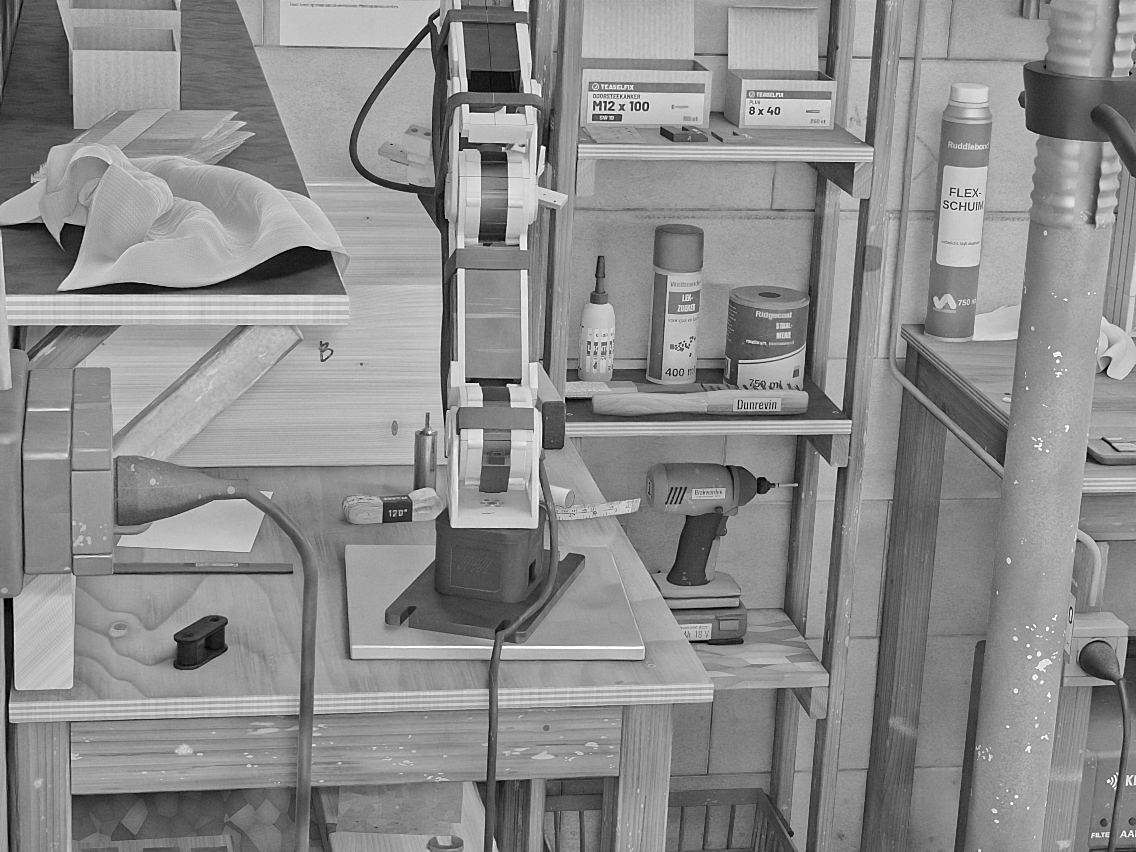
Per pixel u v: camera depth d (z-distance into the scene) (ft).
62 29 7.743
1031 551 6.142
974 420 9.938
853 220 10.591
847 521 10.160
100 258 4.815
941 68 10.457
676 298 10.274
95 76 6.156
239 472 8.406
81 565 4.178
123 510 4.218
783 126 9.999
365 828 9.824
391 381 8.455
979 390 9.809
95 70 6.152
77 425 4.234
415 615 7.025
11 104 6.465
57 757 6.595
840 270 10.648
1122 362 10.287
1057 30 5.810
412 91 10.088
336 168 10.128
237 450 8.432
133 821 10.134
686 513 10.452
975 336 10.562
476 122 7.208
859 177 9.723
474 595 7.168
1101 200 5.890
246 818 10.207
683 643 7.118
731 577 10.720
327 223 5.170
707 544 10.535
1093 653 8.842
